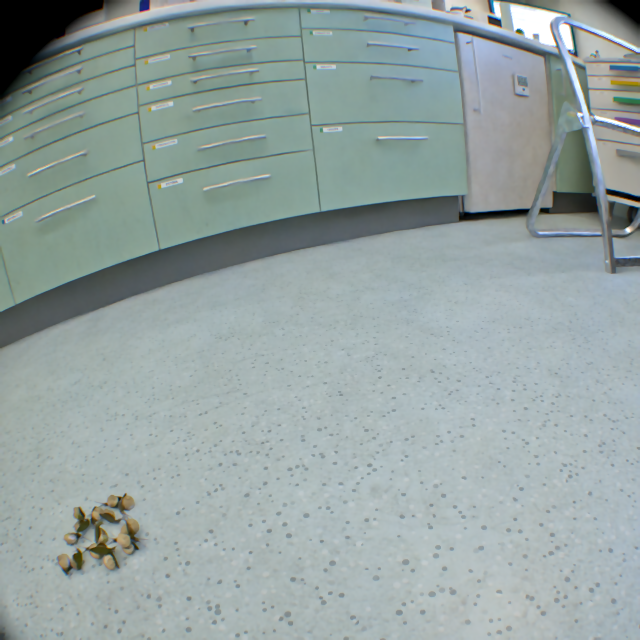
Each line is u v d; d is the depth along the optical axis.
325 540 0.329
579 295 0.759
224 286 1.006
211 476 0.408
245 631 0.252
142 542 0.327
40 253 0.832
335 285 0.906
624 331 0.605
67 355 0.752
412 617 0.256
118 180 0.868
